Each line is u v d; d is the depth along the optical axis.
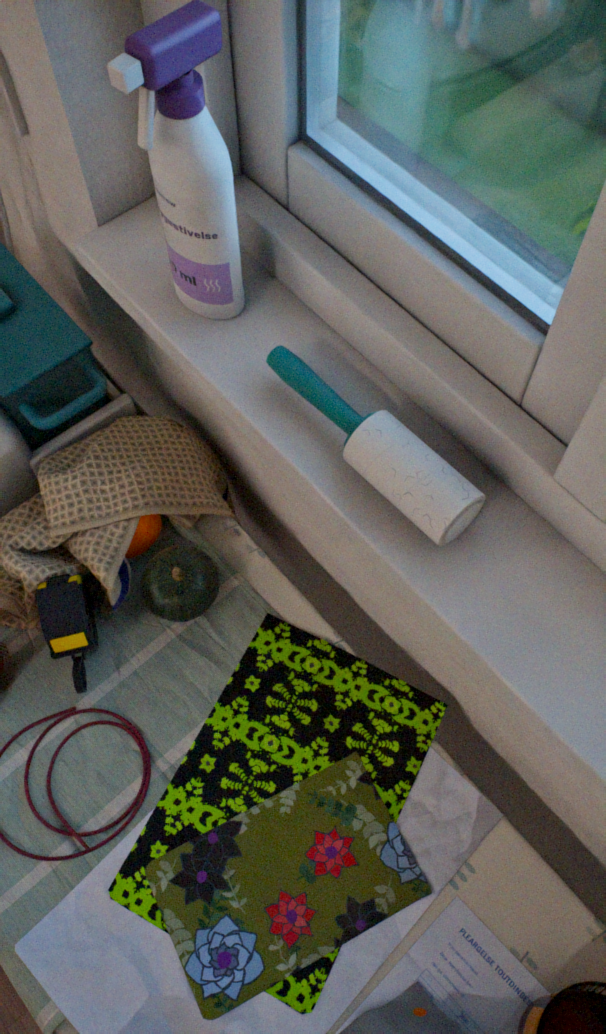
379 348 0.678
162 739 0.738
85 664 0.771
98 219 0.782
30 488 0.856
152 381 0.962
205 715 0.748
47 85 0.677
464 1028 0.634
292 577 0.985
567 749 0.559
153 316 0.733
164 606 0.754
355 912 0.669
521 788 0.778
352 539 0.650
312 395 0.653
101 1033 0.632
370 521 0.635
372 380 0.698
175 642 0.780
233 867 0.685
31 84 0.704
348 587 0.834
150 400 1.022
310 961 0.653
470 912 0.671
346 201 0.649
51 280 1.061
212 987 0.646
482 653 0.586
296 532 0.864
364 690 0.755
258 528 0.976
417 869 0.684
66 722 0.746
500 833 0.700
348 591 0.842
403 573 0.615
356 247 0.677
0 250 0.851
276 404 0.687
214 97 0.667
